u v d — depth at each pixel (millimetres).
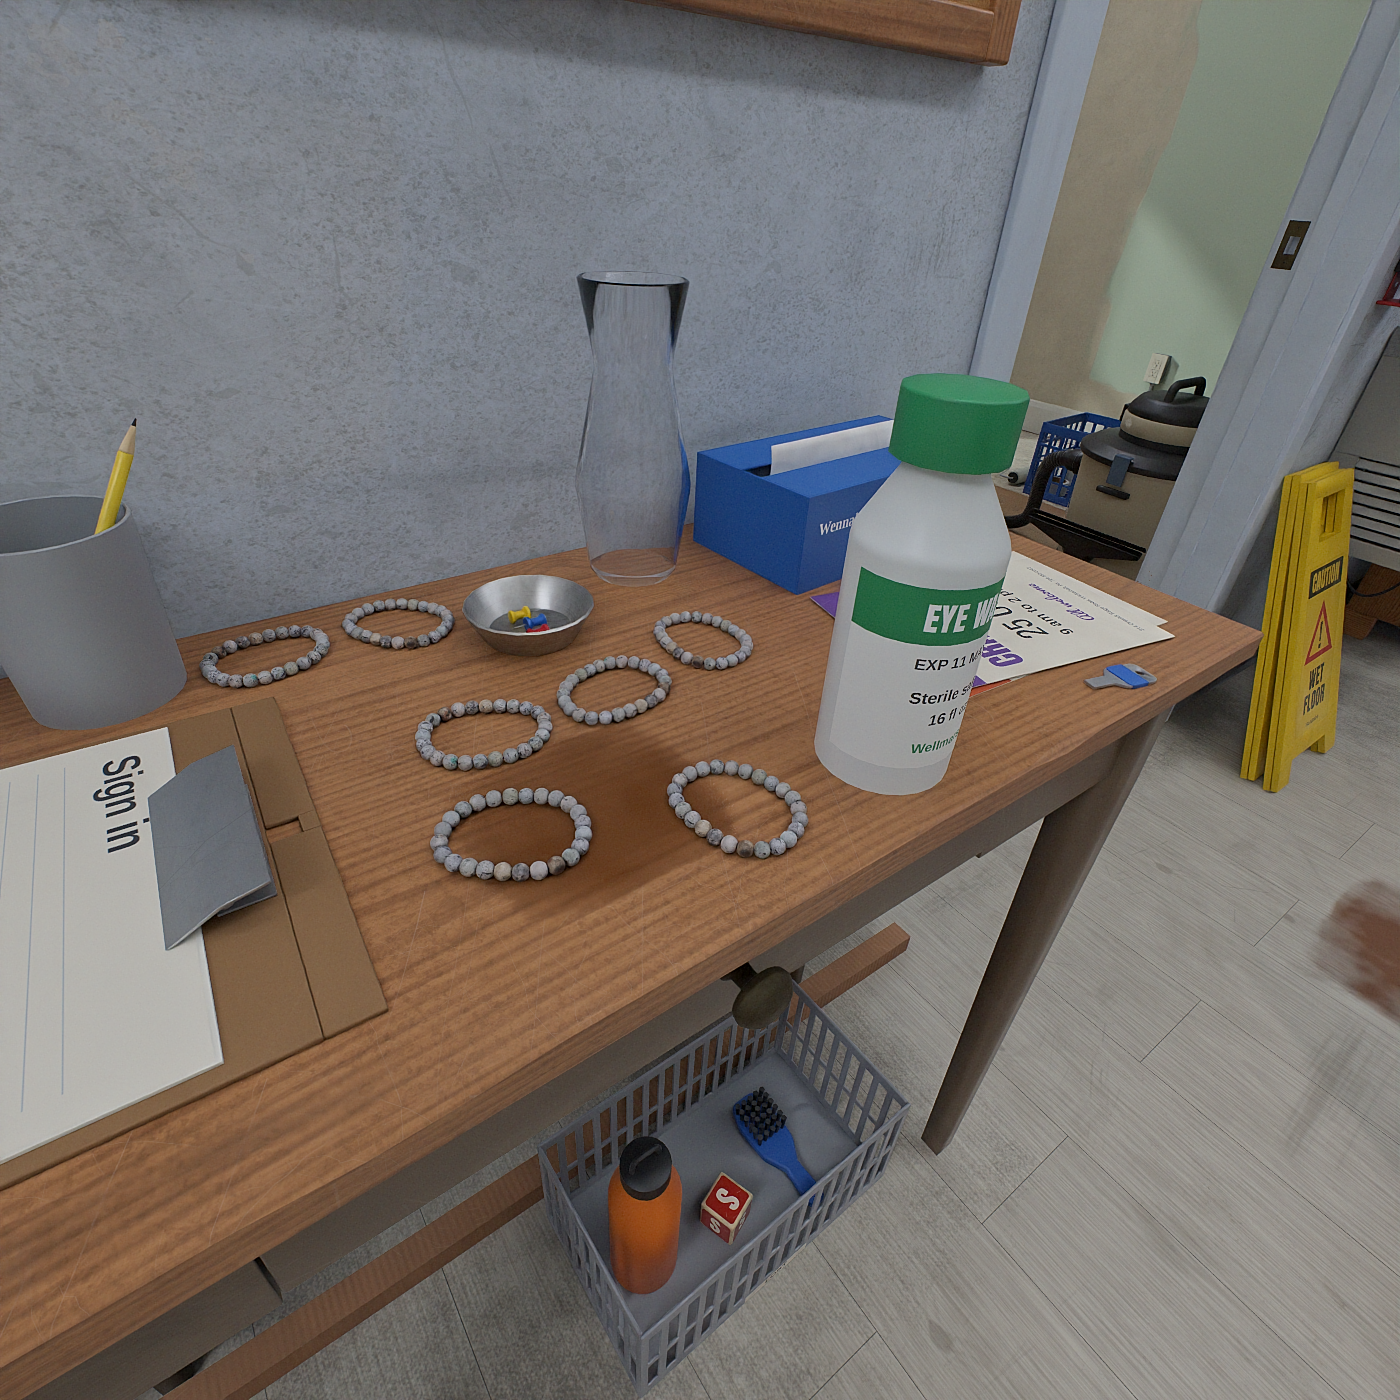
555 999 287
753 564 599
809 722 440
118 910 305
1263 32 2775
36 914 301
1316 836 1501
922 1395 781
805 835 364
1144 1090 1058
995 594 339
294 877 325
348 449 492
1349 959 1259
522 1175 903
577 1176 936
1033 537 2729
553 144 476
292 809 359
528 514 589
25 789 359
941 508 319
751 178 562
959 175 673
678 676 474
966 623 338
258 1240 230
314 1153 239
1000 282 751
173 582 471
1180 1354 818
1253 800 1583
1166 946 1264
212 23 366
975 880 1365
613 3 458
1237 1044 1123
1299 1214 937
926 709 361
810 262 627
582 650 494
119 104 361
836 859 352
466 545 572
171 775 372
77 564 366
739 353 630
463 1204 875
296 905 313
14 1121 238
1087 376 3628
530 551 606
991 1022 814
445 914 317
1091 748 456
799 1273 863
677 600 558
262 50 380
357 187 429
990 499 324
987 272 752
